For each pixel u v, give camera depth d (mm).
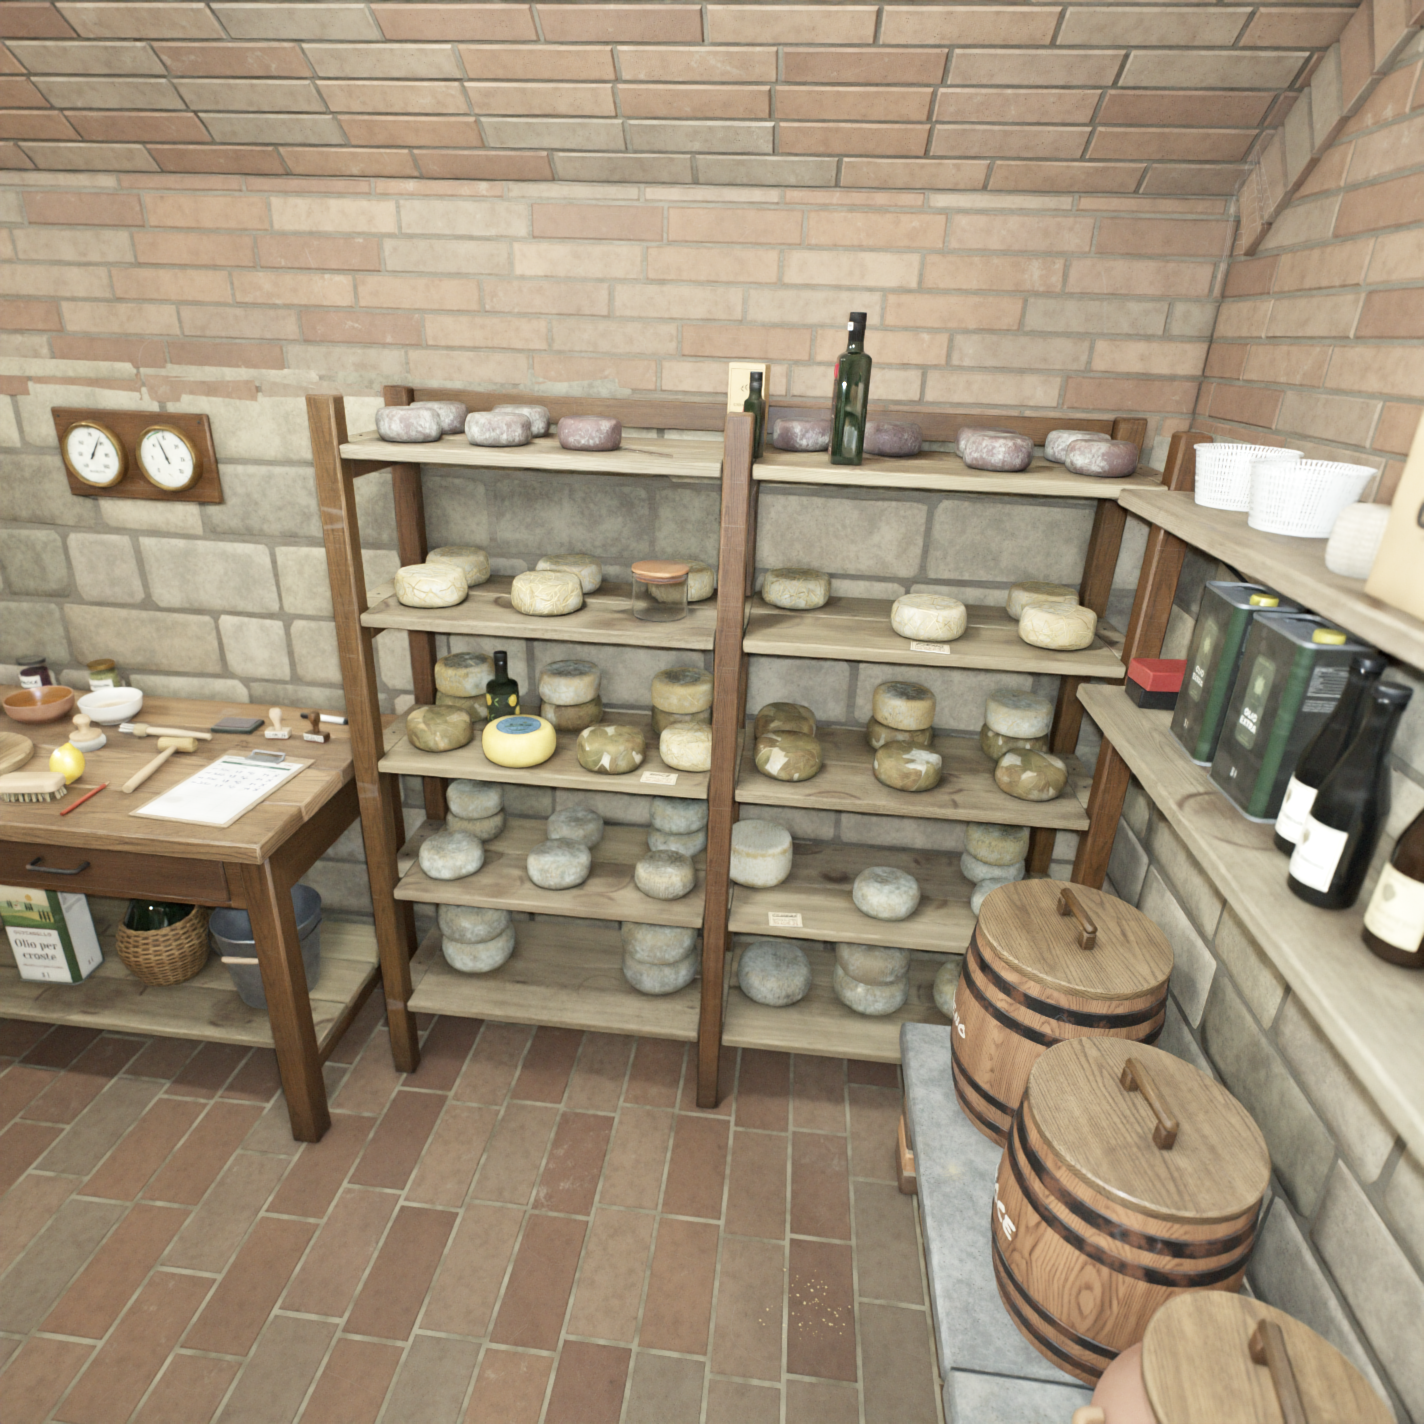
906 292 1863
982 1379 1332
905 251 1834
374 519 2177
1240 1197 1182
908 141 1685
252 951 2123
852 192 1801
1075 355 1871
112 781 1984
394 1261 1881
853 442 1674
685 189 1832
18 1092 2253
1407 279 1241
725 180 1808
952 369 1910
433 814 2423
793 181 1795
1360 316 1344
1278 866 1102
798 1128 2234
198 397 2111
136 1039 2433
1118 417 1888
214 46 1629
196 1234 1921
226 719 2269
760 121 1679
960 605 1822
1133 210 1760
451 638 2280
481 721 2207
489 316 1972
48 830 1803
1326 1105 1277
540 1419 1620
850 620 1932
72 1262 1855
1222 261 1779
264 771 2040
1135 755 1393
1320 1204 1276
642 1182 2076
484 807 2272
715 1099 2261
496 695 2063
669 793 1935
